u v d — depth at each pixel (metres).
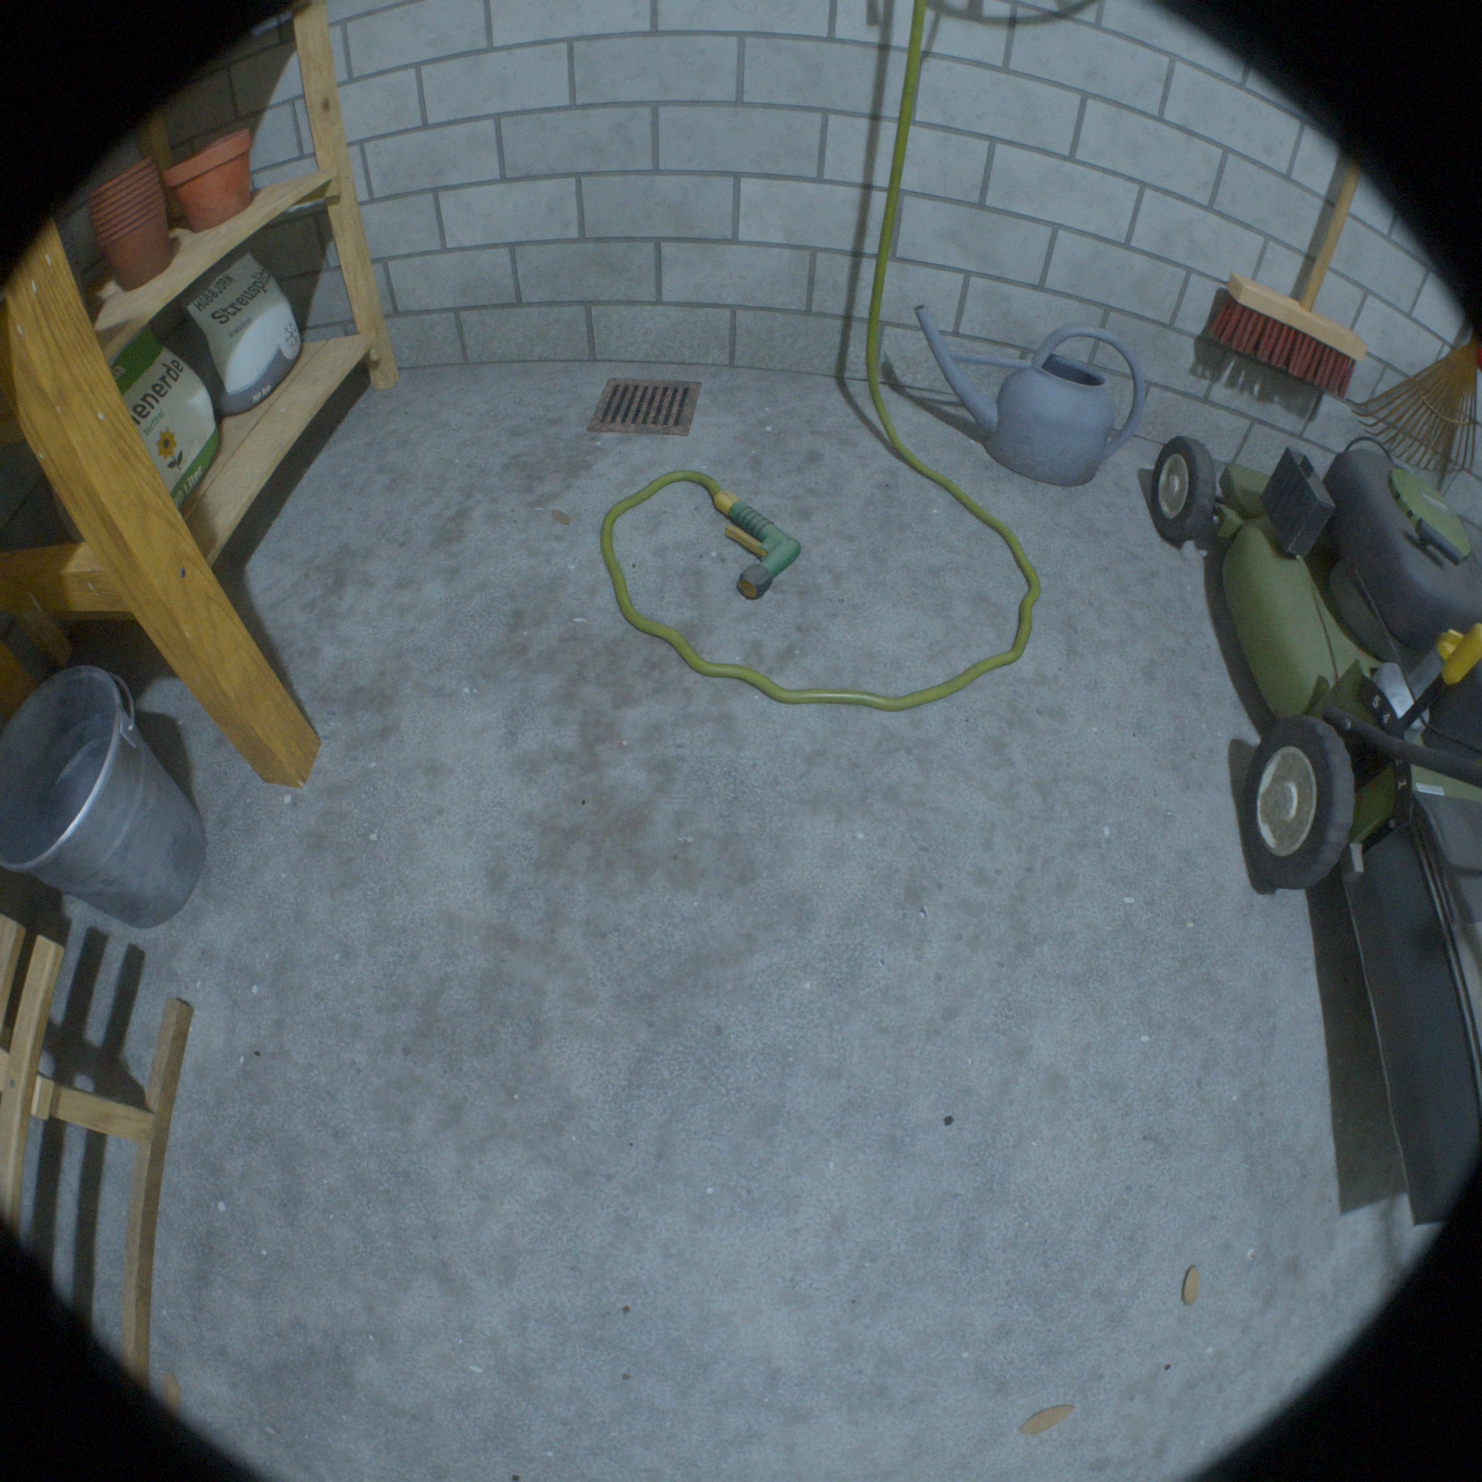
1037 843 0.792
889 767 0.837
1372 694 0.619
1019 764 0.843
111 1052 0.617
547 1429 0.473
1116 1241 0.566
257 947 0.705
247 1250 0.532
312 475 1.106
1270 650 0.810
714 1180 0.615
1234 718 0.887
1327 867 0.635
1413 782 0.661
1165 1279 0.536
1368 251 0.710
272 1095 0.624
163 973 0.676
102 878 0.583
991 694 0.892
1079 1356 0.503
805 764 0.837
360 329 1.119
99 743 0.683
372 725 0.852
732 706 0.874
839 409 1.186
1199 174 0.743
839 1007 0.702
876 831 0.798
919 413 1.193
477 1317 0.531
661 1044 0.681
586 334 1.207
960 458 1.131
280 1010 0.672
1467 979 0.427
